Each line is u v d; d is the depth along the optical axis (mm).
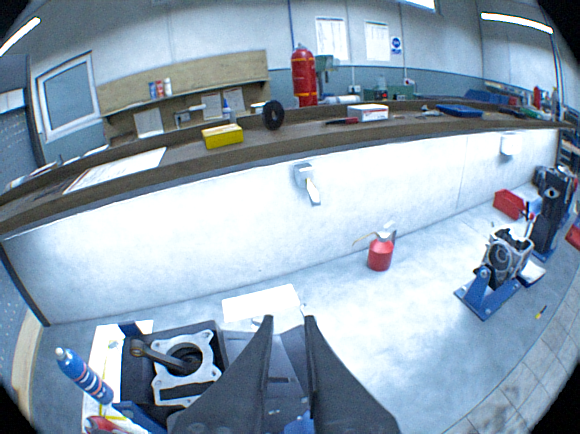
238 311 729
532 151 1120
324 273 836
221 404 69
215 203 669
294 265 842
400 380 487
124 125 2621
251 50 2714
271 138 506
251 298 770
